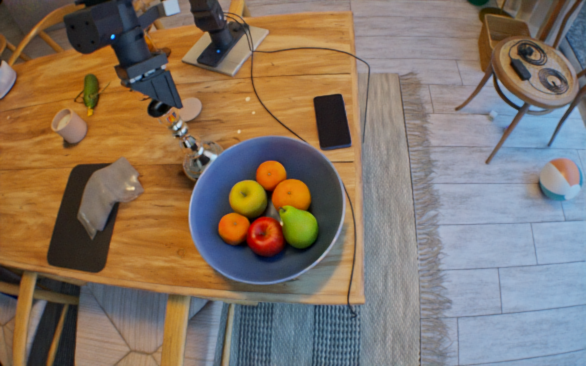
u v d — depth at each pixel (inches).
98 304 38.22
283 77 33.28
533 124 60.63
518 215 53.45
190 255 26.44
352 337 48.90
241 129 31.11
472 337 46.35
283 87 32.70
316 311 51.29
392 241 54.42
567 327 43.95
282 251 25.15
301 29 36.20
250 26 36.83
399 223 55.73
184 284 25.45
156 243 27.23
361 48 74.10
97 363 34.78
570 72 43.96
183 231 27.41
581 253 48.60
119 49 18.15
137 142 32.19
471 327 47.04
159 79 20.22
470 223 54.19
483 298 48.64
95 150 32.61
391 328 48.68
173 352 25.40
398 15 78.04
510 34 71.98
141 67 18.43
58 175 31.96
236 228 24.20
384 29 76.17
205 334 34.88
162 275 25.96
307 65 33.62
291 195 24.09
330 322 50.29
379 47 73.67
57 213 29.89
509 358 43.85
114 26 16.02
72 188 30.73
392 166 60.25
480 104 64.06
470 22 74.84
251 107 32.09
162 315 36.92
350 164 28.24
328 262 24.98
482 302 48.40
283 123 30.83
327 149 28.97
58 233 28.69
